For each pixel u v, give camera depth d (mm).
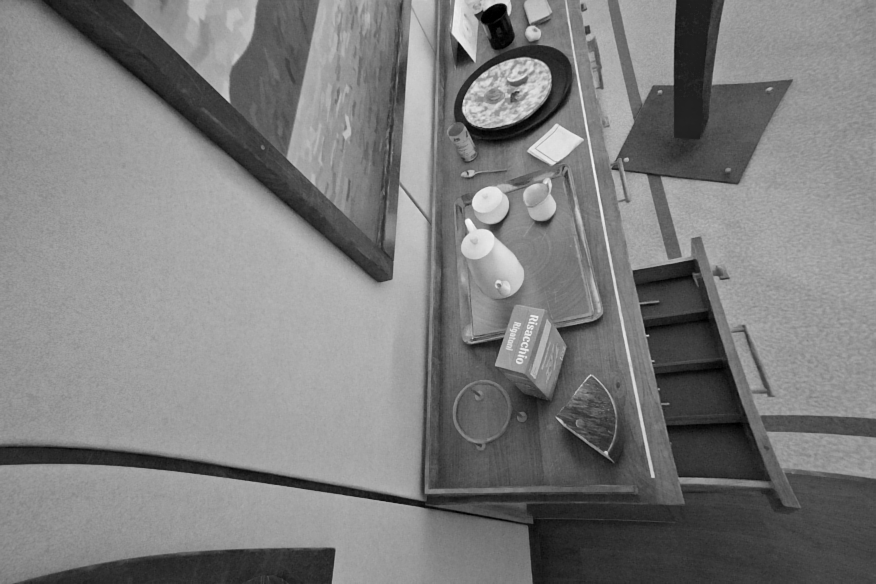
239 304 624
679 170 2056
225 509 551
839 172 1814
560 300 1067
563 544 1632
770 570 1426
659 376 1054
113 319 476
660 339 1087
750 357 1648
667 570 1497
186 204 579
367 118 1027
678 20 1680
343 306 840
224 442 565
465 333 1117
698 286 1034
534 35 1473
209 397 557
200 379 550
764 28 2217
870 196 1745
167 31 586
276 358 666
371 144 1020
